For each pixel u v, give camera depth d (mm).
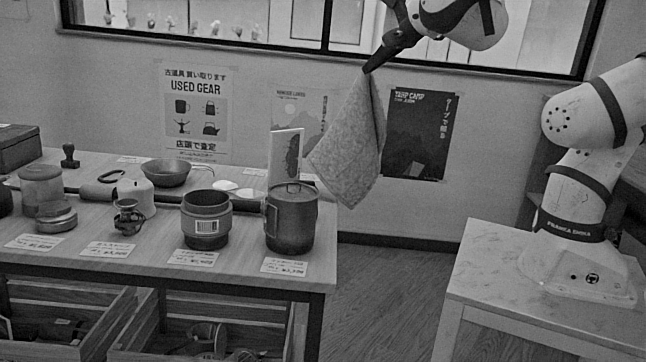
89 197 973
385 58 974
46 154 1226
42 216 834
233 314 1306
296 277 781
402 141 2225
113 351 1002
